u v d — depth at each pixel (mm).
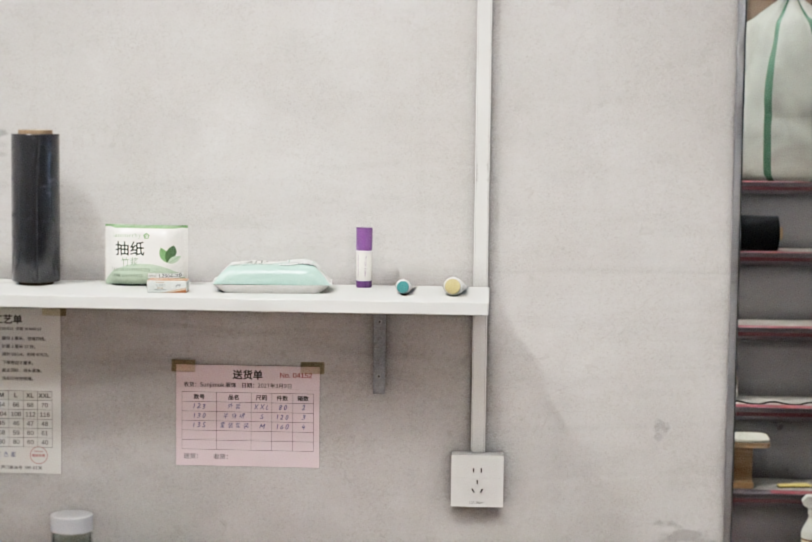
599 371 3279
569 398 3286
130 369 3317
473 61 3239
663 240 3253
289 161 3270
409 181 3264
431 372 3293
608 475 3296
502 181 3256
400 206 3268
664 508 3297
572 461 3296
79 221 3297
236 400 3312
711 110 3229
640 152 3241
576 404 3287
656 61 3225
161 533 3342
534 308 3274
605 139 3241
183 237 3217
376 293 3148
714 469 3286
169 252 3196
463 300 3067
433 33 3238
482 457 3269
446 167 3258
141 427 3326
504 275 3271
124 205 3290
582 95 3236
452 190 3262
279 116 3263
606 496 3299
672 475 3291
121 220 3293
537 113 3243
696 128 3233
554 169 3250
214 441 3321
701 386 3274
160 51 3262
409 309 3048
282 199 3277
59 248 3215
